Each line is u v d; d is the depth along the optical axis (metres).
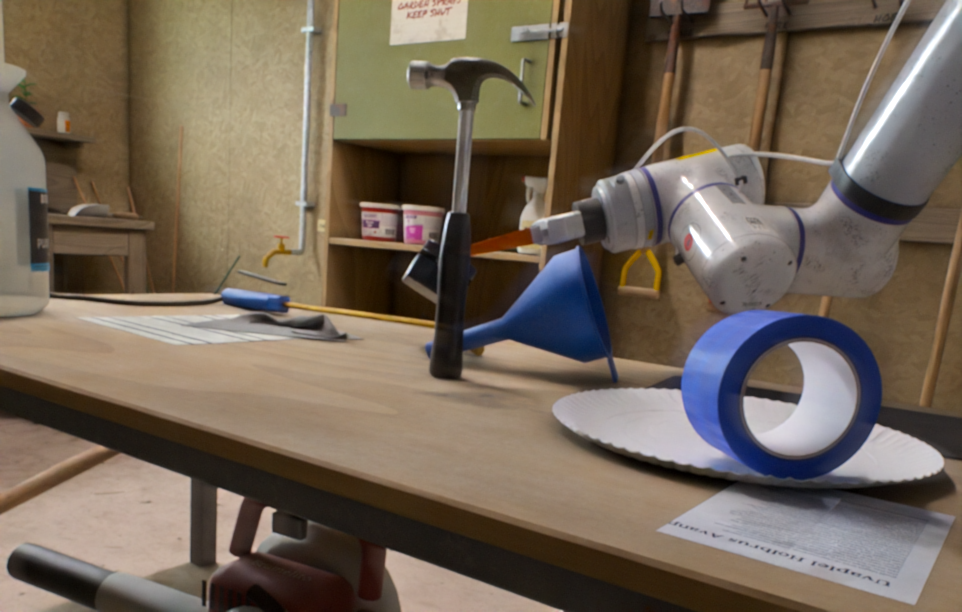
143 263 3.646
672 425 0.703
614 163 2.671
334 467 0.512
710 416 0.542
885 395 2.303
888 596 0.373
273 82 3.501
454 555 0.528
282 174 3.543
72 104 3.858
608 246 1.019
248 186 3.675
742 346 0.519
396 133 2.666
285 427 0.597
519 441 0.612
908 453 0.644
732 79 2.426
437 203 3.076
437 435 0.610
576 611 0.481
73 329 0.995
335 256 2.947
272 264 3.653
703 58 2.465
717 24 2.409
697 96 2.490
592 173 2.555
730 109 2.440
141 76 4.005
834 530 0.462
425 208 2.753
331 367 0.872
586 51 2.379
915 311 2.233
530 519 0.440
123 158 4.120
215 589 0.992
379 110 2.693
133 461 2.993
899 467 0.609
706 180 0.952
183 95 3.846
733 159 0.978
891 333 2.274
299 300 3.585
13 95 3.634
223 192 3.776
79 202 3.975
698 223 0.914
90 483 2.714
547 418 0.702
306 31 3.294
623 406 0.761
